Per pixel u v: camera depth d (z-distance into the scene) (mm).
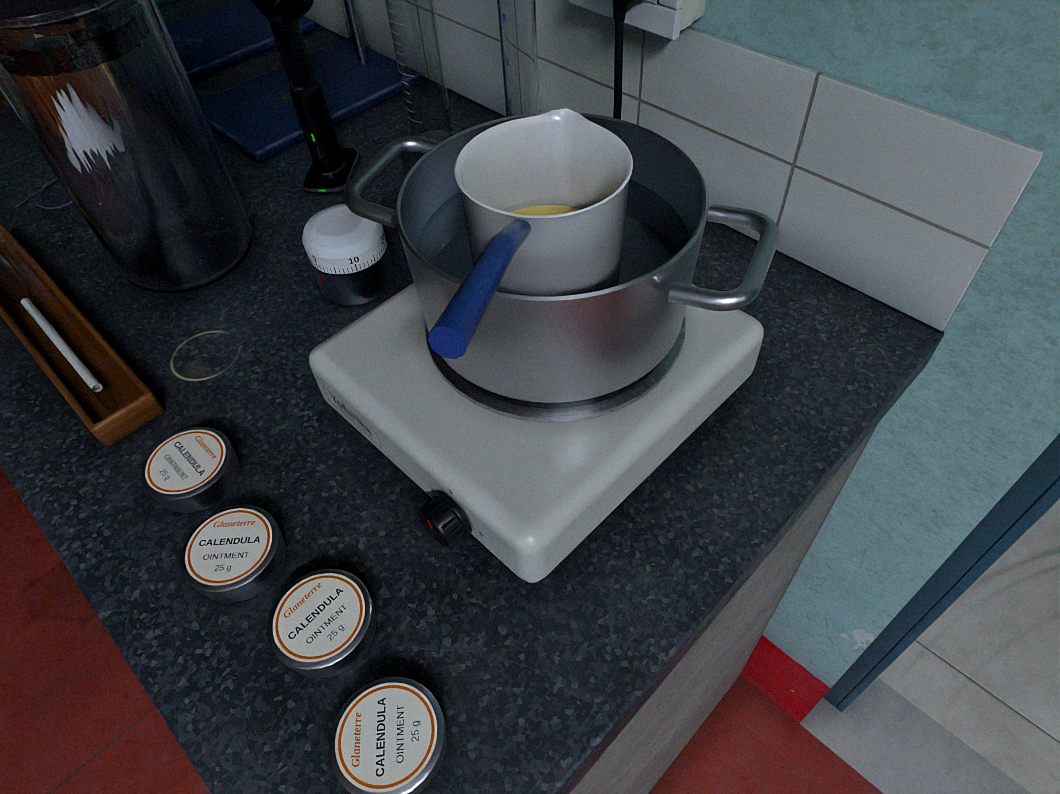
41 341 549
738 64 521
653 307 362
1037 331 487
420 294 390
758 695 1153
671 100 582
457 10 703
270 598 417
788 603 933
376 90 771
